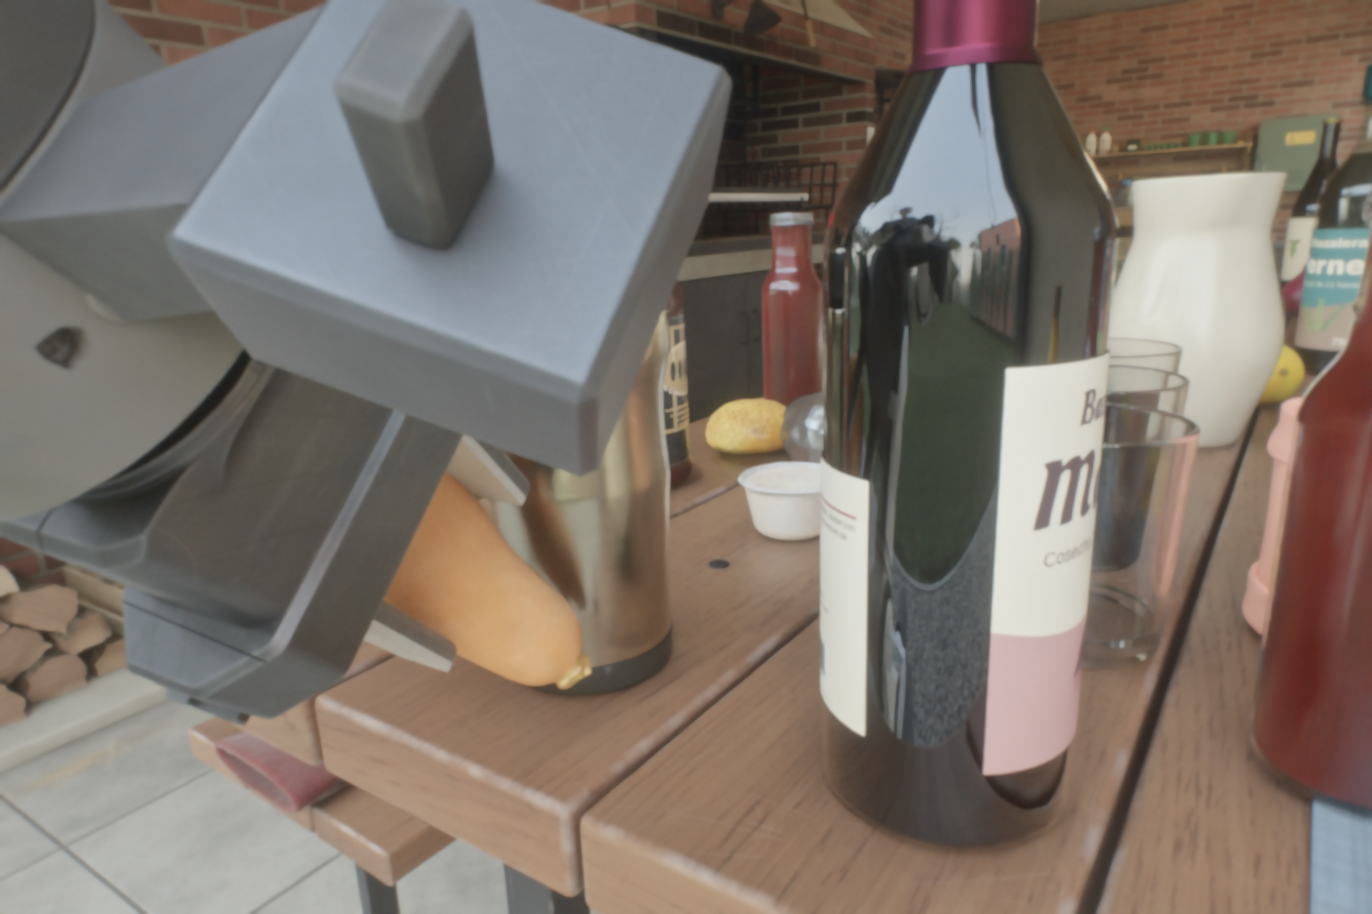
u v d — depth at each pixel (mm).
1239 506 529
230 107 94
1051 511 225
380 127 67
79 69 128
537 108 88
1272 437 365
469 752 312
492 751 312
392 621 240
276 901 1287
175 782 1580
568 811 282
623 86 90
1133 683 340
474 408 90
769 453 687
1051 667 239
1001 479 220
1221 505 558
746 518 543
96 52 131
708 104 91
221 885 1325
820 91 4716
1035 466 220
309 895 1296
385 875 714
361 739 340
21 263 123
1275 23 7971
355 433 204
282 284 80
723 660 369
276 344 92
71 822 1486
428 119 68
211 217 80
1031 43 219
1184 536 485
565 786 291
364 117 66
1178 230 622
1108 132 8897
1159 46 8489
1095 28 8751
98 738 1732
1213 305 614
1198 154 8520
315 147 84
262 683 199
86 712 1760
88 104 123
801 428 601
